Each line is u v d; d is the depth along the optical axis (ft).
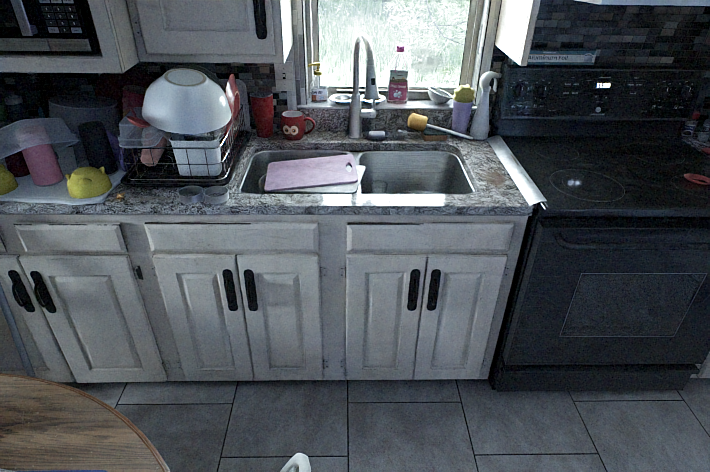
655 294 5.322
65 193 4.918
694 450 5.854
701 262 5.087
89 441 3.122
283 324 5.720
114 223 4.941
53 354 5.911
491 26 5.873
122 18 4.633
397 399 6.413
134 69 6.032
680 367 6.040
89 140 4.991
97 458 3.025
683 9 5.811
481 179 5.364
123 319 5.641
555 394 6.520
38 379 3.546
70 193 4.823
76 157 5.382
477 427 6.076
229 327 5.726
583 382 6.180
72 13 4.377
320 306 5.584
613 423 6.154
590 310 5.434
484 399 6.434
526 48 5.014
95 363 6.017
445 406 6.332
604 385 6.221
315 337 5.846
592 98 6.032
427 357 6.079
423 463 5.661
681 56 6.115
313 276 5.327
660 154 5.900
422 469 5.599
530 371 5.952
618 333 5.645
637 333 5.651
